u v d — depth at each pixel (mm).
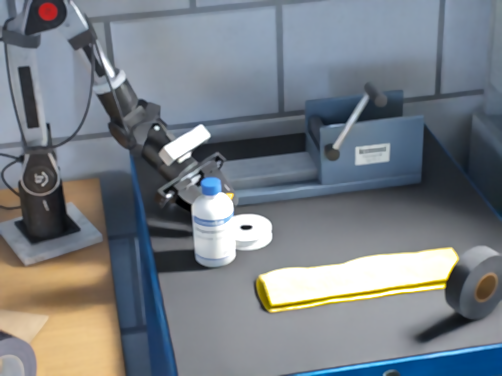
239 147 1994
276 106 2056
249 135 2075
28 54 1648
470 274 1443
